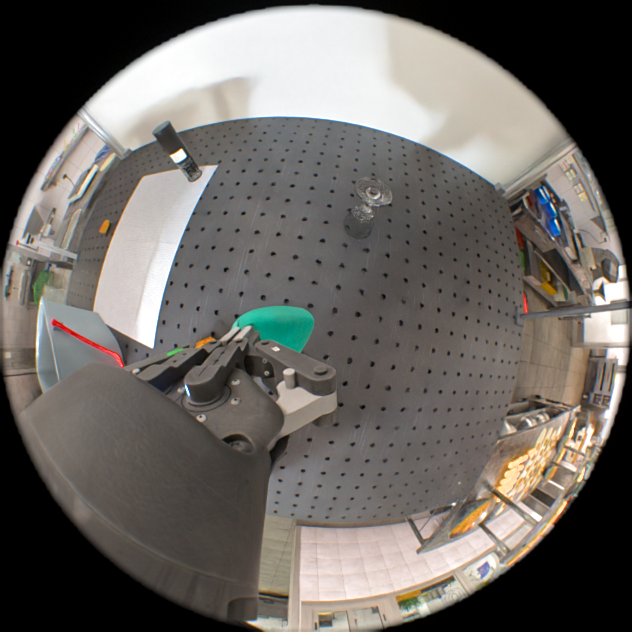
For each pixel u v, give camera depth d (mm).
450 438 418
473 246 445
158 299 417
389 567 622
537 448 469
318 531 1165
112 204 427
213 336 426
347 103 370
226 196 434
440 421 420
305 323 243
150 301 416
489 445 418
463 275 439
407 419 418
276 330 193
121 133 282
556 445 478
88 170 363
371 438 414
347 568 678
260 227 431
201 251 425
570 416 496
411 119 366
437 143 425
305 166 443
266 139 447
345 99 354
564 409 624
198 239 427
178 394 63
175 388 67
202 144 444
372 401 419
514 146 221
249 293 423
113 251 419
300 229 433
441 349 428
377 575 547
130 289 415
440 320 431
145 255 421
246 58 165
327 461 409
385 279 432
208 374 62
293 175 440
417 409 420
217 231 430
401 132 441
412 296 432
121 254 419
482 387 426
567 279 769
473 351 430
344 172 444
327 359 424
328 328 424
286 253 429
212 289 422
